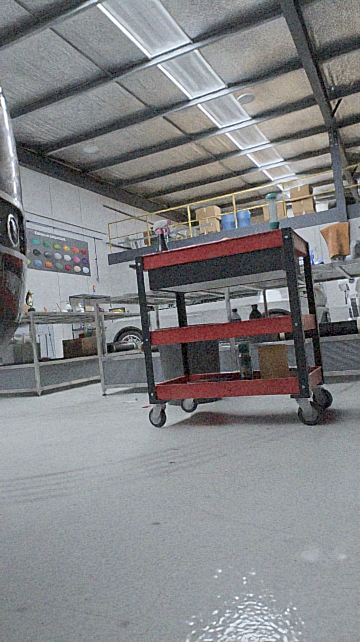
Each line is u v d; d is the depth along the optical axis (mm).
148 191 15316
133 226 15034
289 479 1280
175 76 8540
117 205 14269
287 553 863
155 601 750
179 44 7554
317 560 826
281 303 7369
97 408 3165
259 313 2148
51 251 11194
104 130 10336
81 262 12239
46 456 1872
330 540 897
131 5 6593
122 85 8436
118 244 13472
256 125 11046
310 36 7682
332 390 2864
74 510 1212
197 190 15880
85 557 933
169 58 7655
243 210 11769
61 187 11855
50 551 978
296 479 1274
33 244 10650
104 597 777
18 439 2313
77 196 12438
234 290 4384
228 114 10463
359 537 897
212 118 10481
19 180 1200
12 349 5261
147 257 2229
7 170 1103
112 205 14004
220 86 9147
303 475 1301
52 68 7761
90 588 811
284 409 2377
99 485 1407
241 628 659
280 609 694
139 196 15324
